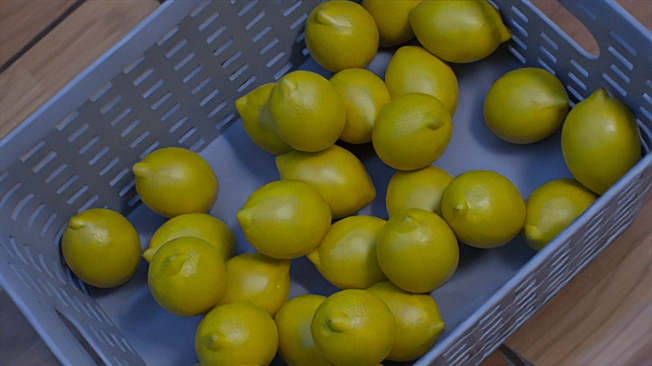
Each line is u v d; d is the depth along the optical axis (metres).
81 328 0.959
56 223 1.029
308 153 1.017
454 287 1.012
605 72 0.947
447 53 1.021
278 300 0.993
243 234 1.062
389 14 1.053
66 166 0.992
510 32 1.025
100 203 1.052
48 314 0.907
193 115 1.057
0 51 1.178
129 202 1.084
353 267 0.978
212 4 0.975
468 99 1.066
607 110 0.934
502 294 0.824
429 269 0.933
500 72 1.069
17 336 1.076
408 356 0.963
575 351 0.983
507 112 1.000
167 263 0.933
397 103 0.979
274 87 0.987
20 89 1.160
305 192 0.974
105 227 1.011
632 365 0.971
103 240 1.008
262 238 0.962
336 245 0.982
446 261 0.938
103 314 1.053
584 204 0.959
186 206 1.025
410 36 1.071
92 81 0.947
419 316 0.952
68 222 1.040
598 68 0.952
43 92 1.154
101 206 1.055
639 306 0.986
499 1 1.020
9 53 1.176
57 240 1.039
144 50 0.959
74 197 1.027
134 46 0.951
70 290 1.019
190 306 0.948
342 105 0.993
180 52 0.990
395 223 0.935
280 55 1.082
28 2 1.191
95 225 1.009
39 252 1.012
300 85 0.973
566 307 0.996
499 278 1.008
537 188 0.983
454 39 1.010
